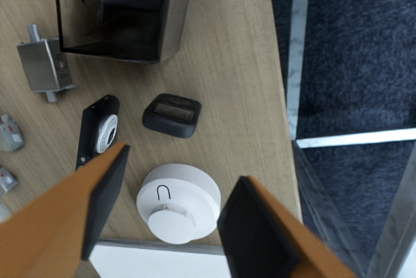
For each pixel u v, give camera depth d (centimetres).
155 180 25.1
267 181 23.2
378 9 67.4
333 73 79.4
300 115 90.2
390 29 68.6
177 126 16.7
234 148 22.6
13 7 23.8
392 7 66.2
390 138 72.6
